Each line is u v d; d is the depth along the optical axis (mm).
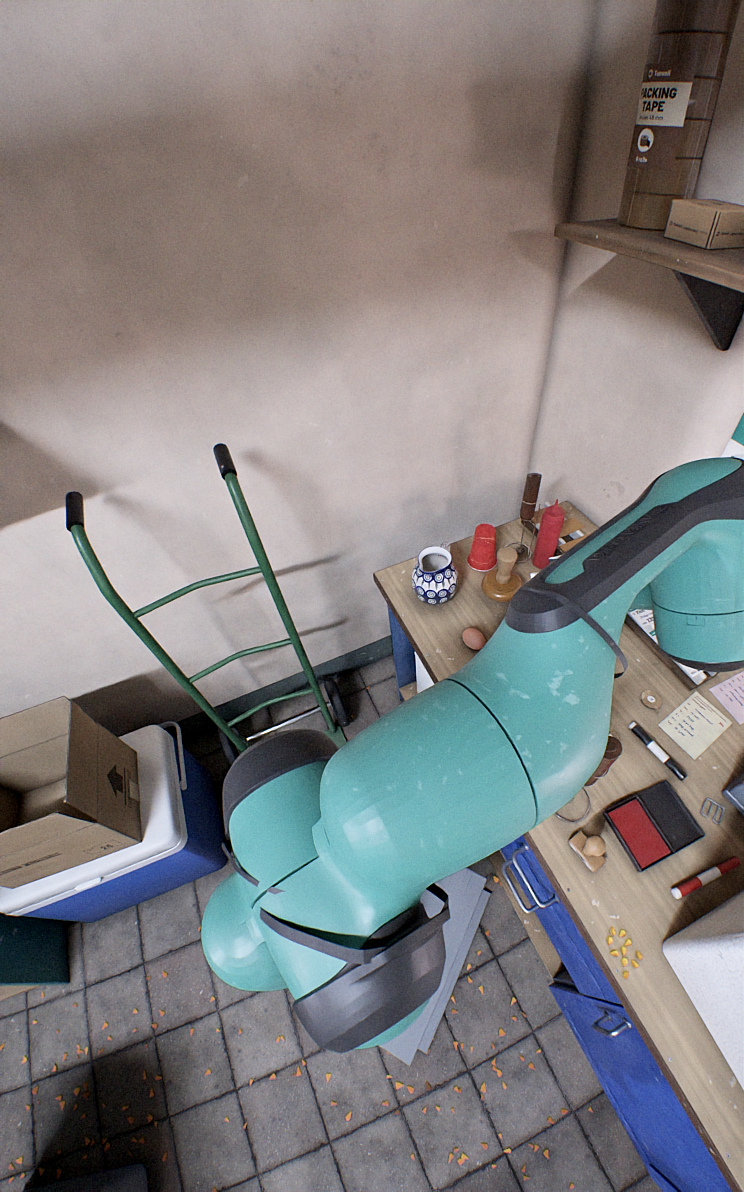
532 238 932
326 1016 232
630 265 846
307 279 823
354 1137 960
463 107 712
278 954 261
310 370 950
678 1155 626
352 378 1002
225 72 568
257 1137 966
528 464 1441
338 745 1653
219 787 1586
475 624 1056
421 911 275
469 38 639
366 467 1190
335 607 1539
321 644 1652
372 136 698
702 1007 551
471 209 844
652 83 516
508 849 956
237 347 858
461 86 687
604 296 935
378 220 798
